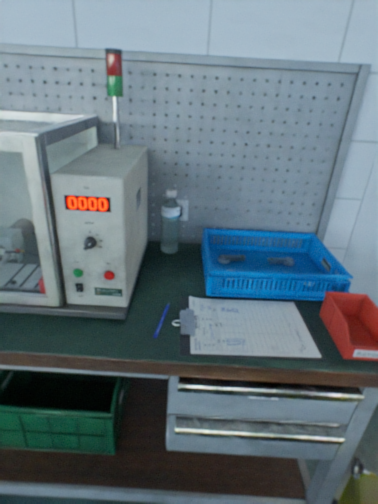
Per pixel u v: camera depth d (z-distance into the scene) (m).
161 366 0.712
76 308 0.804
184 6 0.933
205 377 0.724
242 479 1.085
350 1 0.918
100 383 1.384
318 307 0.910
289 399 0.777
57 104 1.030
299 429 0.802
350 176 1.139
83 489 1.035
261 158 1.087
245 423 0.809
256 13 0.936
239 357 0.722
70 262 0.762
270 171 1.106
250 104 1.014
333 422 0.810
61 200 0.693
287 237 1.155
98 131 1.027
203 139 1.065
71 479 1.058
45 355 0.708
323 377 0.713
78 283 0.783
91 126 0.952
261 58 0.951
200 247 1.210
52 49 0.955
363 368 0.715
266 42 0.967
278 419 0.811
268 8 0.930
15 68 0.988
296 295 0.920
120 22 0.955
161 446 1.169
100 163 0.773
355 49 0.968
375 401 0.778
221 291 0.920
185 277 1.017
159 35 0.967
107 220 0.711
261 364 0.711
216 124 1.043
